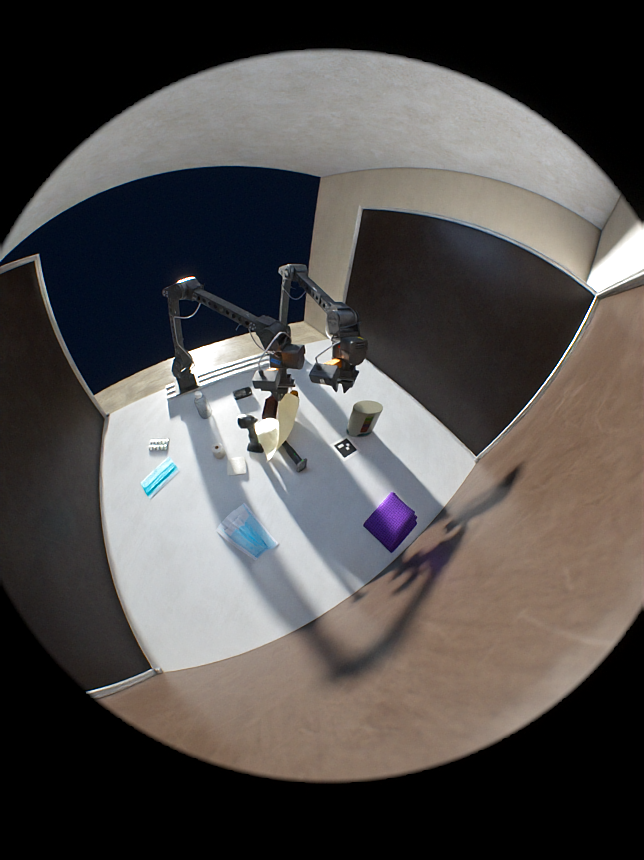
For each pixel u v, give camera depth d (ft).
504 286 1.632
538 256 1.042
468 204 2.862
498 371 2.188
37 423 0.654
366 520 2.076
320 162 3.875
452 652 0.258
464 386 2.735
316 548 1.849
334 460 2.595
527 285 1.371
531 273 1.247
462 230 1.641
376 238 2.752
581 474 0.381
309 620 1.322
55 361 1.022
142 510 1.666
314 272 9.423
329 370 1.675
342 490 2.334
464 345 2.489
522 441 1.428
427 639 0.394
